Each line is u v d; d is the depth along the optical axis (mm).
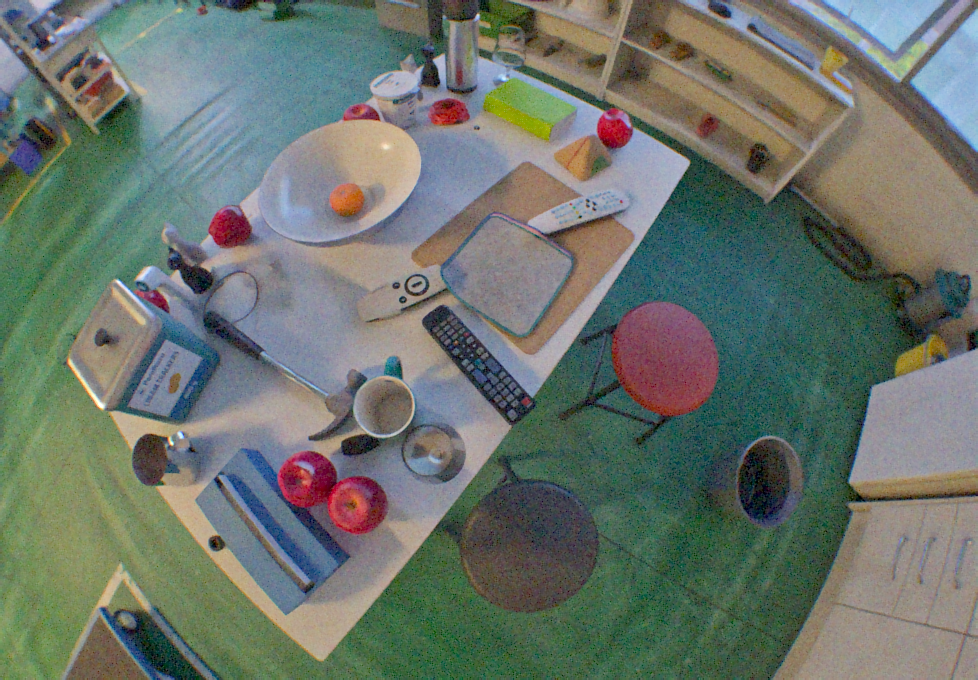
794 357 1399
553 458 1241
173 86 1961
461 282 603
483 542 746
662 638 1031
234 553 415
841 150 1392
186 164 1649
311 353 565
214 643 937
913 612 575
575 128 753
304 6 2322
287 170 606
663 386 871
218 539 443
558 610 1072
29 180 1707
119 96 1797
